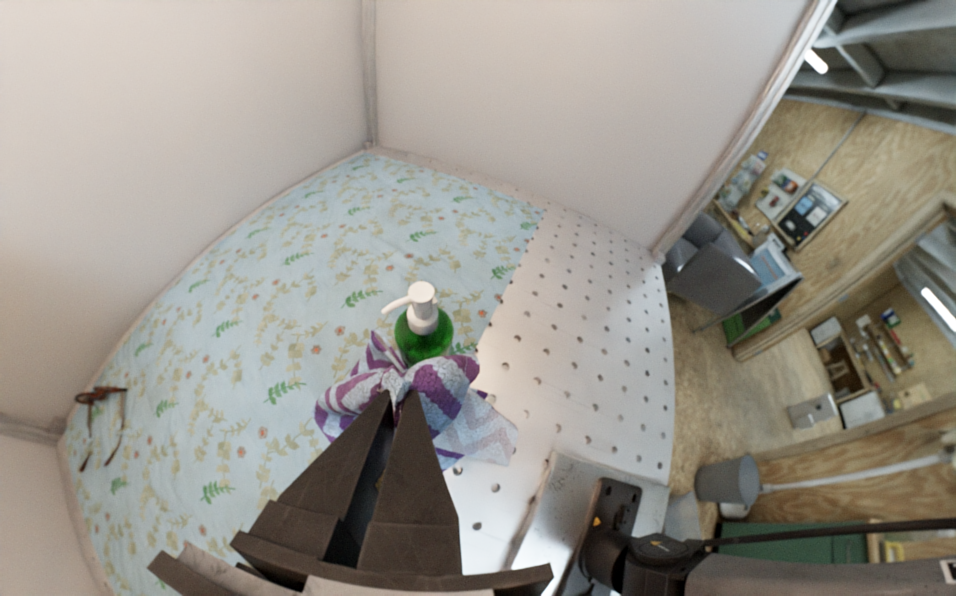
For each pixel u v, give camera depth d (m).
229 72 0.202
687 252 1.257
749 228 1.489
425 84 0.503
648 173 0.444
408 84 0.515
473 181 0.624
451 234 0.467
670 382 0.337
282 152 0.439
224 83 0.209
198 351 0.235
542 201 0.617
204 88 0.180
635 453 0.261
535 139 0.522
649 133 0.377
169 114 0.148
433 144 0.649
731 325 1.524
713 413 1.077
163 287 0.270
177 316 0.252
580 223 0.583
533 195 0.630
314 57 0.339
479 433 0.248
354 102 0.542
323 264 0.376
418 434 0.084
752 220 1.485
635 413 0.299
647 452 0.262
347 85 0.481
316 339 0.297
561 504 0.206
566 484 0.221
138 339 0.198
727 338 1.523
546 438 0.269
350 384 0.157
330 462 0.064
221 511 0.131
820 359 1.829
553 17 0.275
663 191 0.453
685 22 0.163
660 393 0.323
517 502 0.219
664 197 0.461
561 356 0.342
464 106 0.522
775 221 1.159
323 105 0.460
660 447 0.267
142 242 0.198
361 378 0.146
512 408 0.288
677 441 0.962
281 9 0.187
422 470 0.066
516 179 0.633
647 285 0.483
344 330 0.313
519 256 0.458
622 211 0.551
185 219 0.279
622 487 0.211
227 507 0.138
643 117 0.359
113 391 0.125
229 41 0.158
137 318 0.216
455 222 0.493
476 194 0.579
